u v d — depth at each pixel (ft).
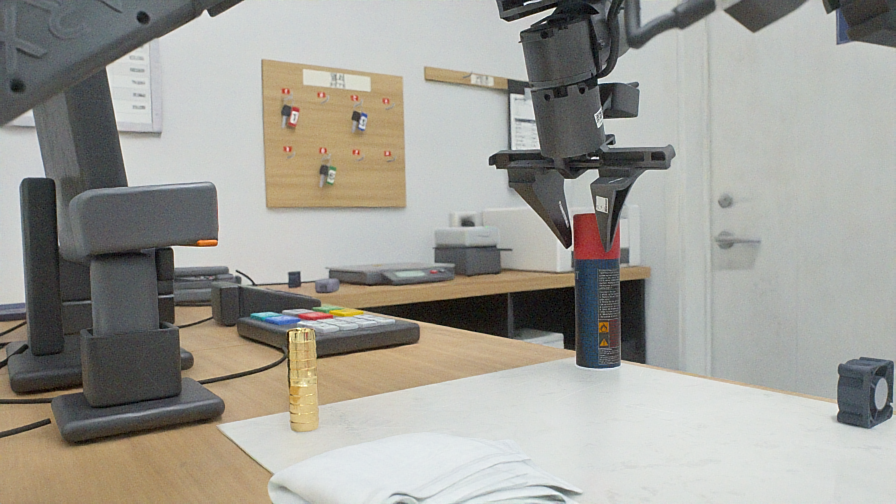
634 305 6.730
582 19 1.728
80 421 1.414
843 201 5.564
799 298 5.919
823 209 5.706
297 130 5.648
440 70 6.506
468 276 5.932
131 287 1.556
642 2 6.719
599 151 1.825
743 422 1.451
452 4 6.619
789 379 6.028
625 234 6.472
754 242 6.094
